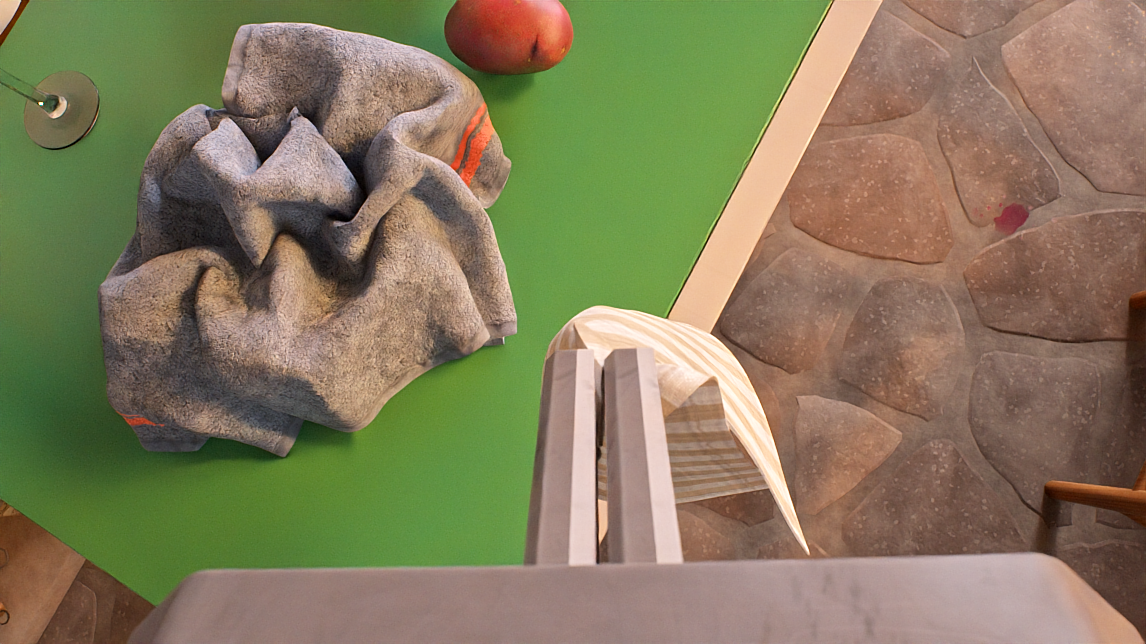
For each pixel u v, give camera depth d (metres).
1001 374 1.195
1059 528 1.151
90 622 1.310
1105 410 1.170
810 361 1.234
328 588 0.078
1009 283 1.215
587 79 0.559
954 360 1.207
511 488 0.519
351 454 0.536
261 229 0.477
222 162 0.460
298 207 0.489
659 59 0.555
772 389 1.236
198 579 0.080
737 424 0.221
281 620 0.075
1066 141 1.239
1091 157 1.230
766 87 0.542
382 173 0.463
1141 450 1.153
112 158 0.598
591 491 0.104
